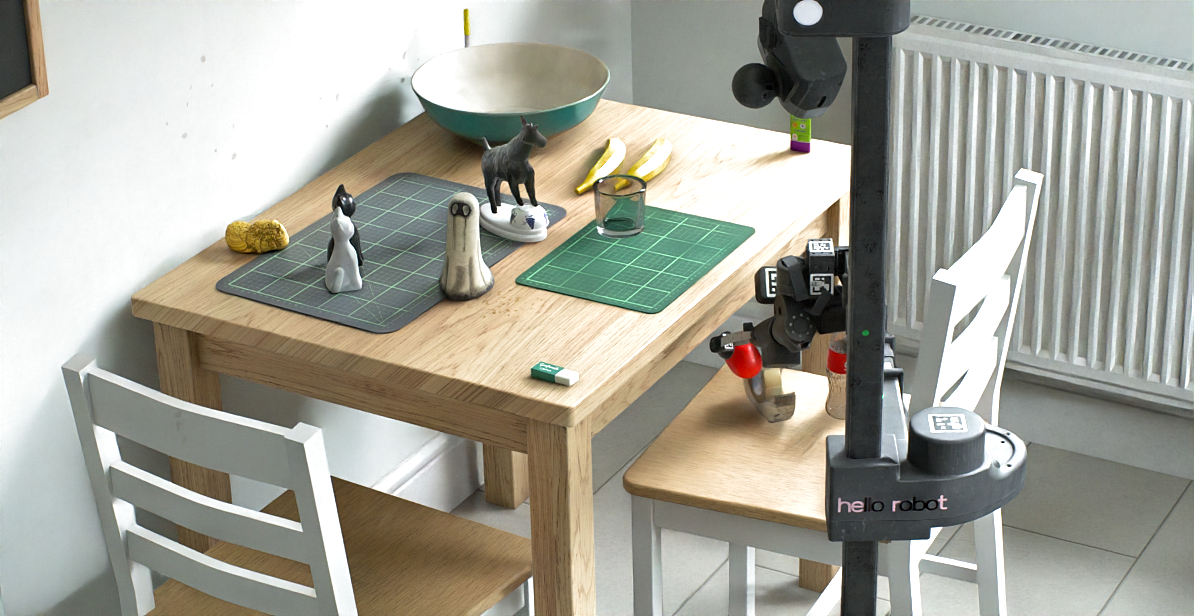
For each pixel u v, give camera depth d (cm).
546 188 379.6
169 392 357.9
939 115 435.7
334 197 352.8
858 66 263.5
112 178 348.0
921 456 284.0
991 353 365.1
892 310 455.6
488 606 336.9
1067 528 433.7
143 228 356.3
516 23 433.3
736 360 368.1
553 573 335.4
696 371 487.8
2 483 340.5
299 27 378.9
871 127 266.4
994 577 385.3
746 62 459.8
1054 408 454.7
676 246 360.2
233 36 365.3
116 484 322.5
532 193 362.4
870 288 274.6
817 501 355.8
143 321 360.6
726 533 360.6
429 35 410.4
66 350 346.9
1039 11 426.9
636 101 475.0
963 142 435.6
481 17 423.1
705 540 434.1
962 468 283.3
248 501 392.7
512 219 362.9
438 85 402.3
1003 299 360.4
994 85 427.7
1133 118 417.8
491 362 331.4
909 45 432.5
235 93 368.5
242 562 345.6
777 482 360.7
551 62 406.7
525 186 362.4
